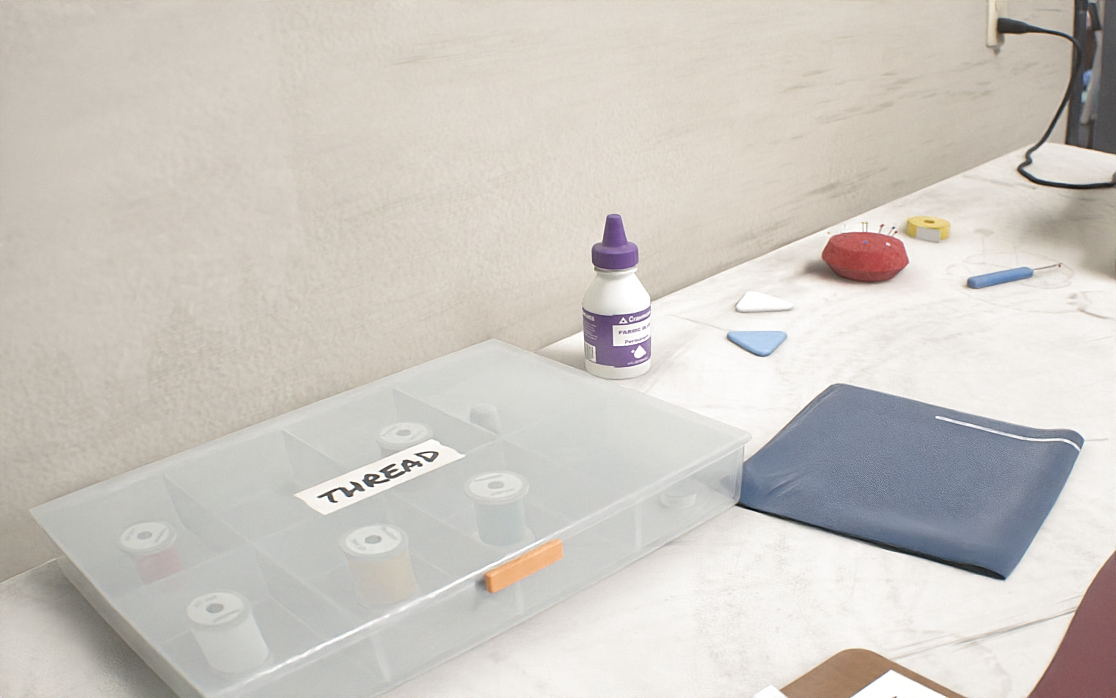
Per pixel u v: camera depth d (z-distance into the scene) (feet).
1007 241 3.127
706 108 2.814
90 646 1.451
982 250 3.044
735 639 1.468
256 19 1.728
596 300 2.189
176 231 1.805
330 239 2.076
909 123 3.787
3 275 1.575
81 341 1.741
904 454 1.919
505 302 2.534
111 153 1.639
